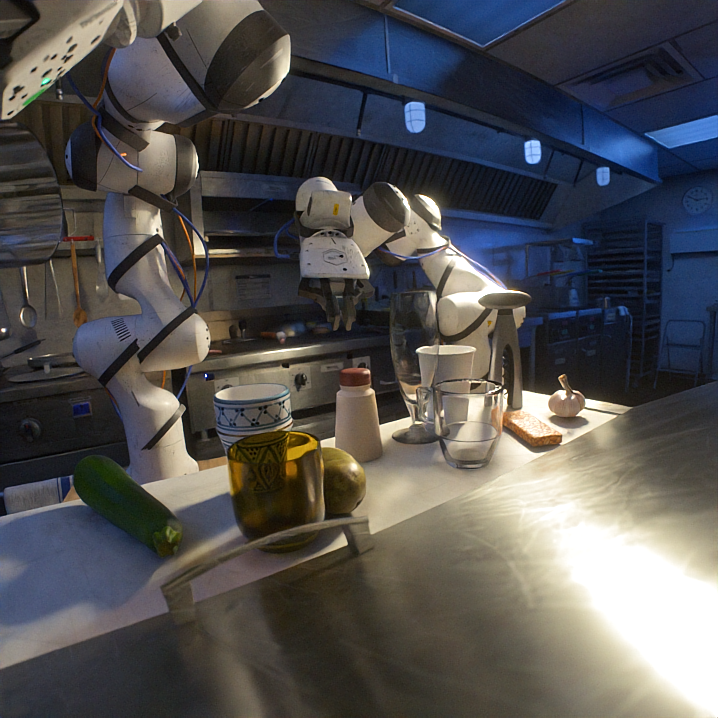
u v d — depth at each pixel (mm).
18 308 1659
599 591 103
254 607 201
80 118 1631
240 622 180
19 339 1674
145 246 705
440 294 1104
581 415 623
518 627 101
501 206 3400
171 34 268
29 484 1110
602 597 99
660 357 3982
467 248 3385
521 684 76
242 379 1577
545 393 2762
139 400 728
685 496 146
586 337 2999
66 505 411
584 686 69
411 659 103
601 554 127
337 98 2041
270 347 1762
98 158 592
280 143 2176
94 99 1602
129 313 1930
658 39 1595
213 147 2018
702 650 65
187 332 741
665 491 162
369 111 2193
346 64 1377
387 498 414
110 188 637
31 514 389
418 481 448
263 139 2116
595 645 80
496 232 3571
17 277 1644
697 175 3701
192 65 350
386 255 1155
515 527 201
